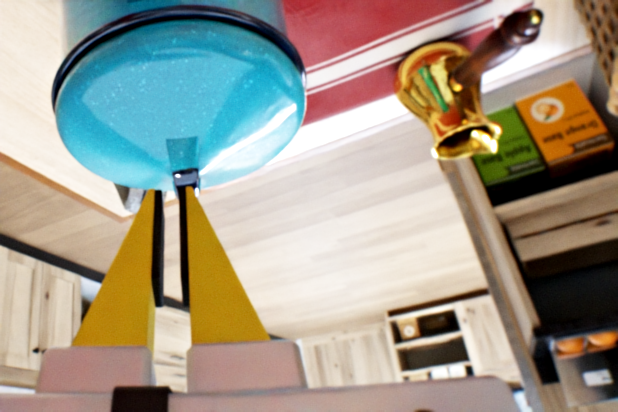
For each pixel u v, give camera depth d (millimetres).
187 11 181
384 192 2388
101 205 727
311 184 2282
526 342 1610
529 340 1450
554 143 1443
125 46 182
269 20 204
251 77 187
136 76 184
